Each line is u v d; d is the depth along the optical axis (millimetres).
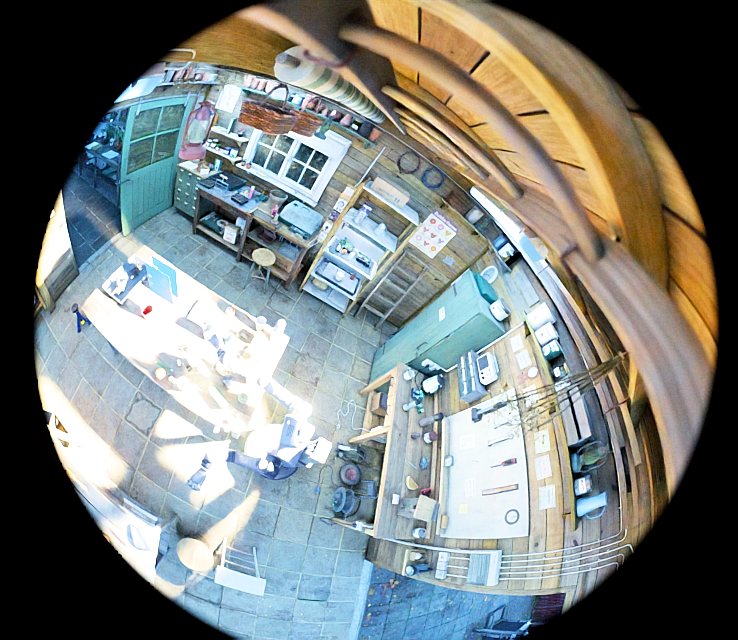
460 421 1835
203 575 676
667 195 69
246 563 1021
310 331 2993
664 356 75
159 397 1443
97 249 1319
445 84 106
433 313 2485
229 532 1154
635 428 572
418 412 2086
